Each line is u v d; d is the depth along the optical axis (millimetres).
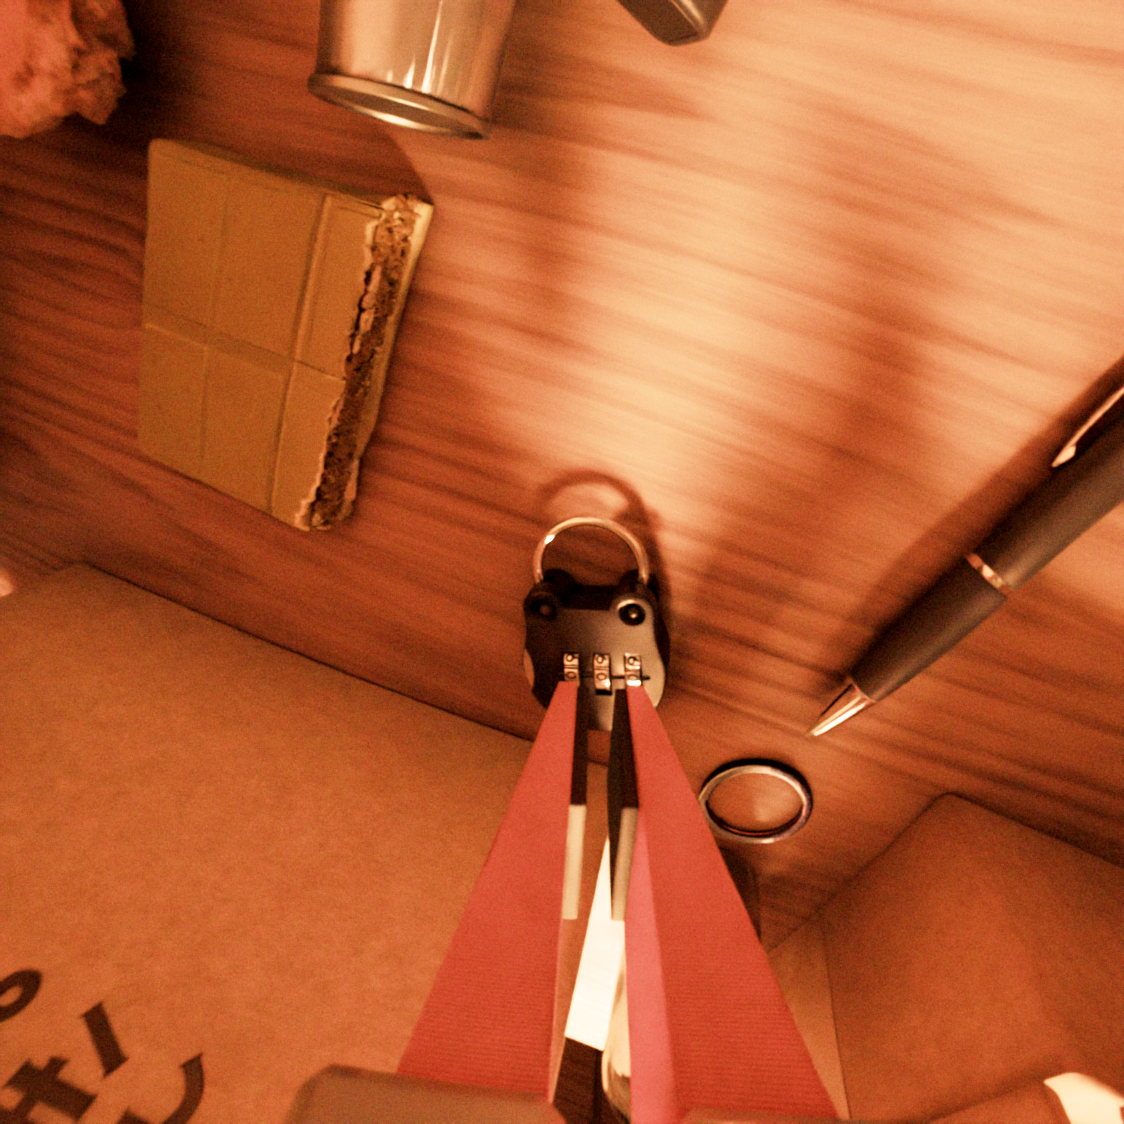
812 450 117
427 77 80
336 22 77
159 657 163
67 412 167
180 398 134
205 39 111
